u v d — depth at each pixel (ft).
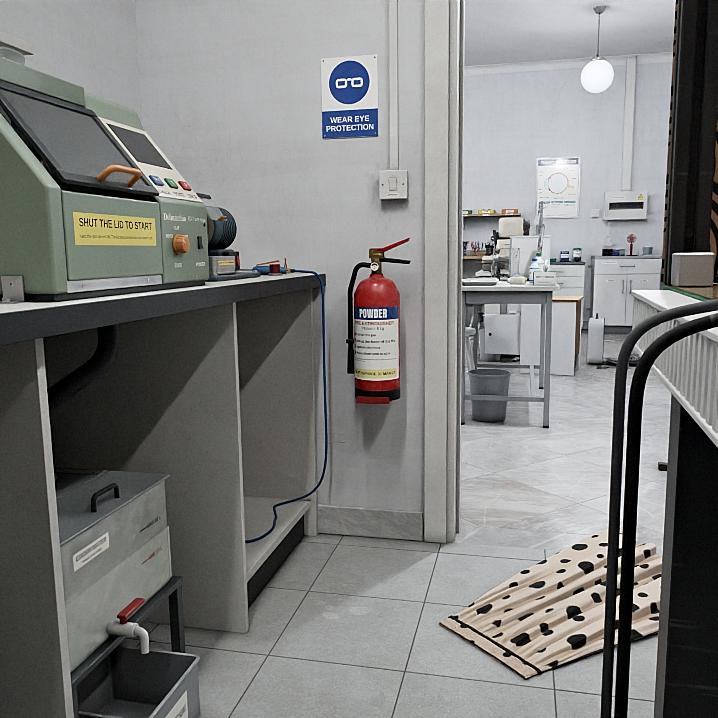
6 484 3.406
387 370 7.004
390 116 7.076
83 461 5.976
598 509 8.565
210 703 4.970
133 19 7.516
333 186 7.363
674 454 1.970
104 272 3.846
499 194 27.623
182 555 5.900
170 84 7.588
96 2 6.867
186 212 4.763
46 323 3.120
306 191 7.434
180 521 5.856
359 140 7.232
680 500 1.933
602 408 13.959
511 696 5.003
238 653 5.586
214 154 7.597
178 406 5.699
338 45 7.135
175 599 5.316
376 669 5.347
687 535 1.942
